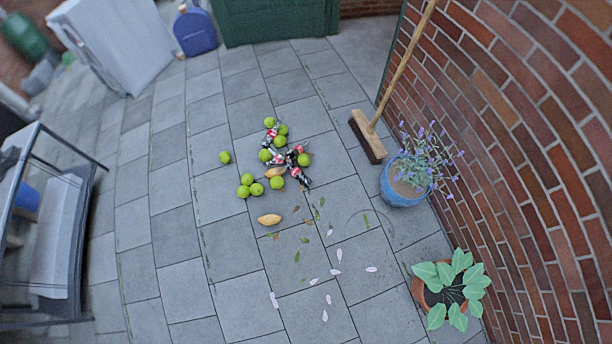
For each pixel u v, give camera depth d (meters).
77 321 0.683
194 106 1.383
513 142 0.531
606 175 0.270
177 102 1.408
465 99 0.668
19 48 1.328
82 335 0.749
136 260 0.968
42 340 0.672
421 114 0.948
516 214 0.580
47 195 0.852
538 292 0.506
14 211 0.668
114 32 1.032
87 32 0.852
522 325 0.576
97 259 0.952
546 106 0.390
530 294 0.542
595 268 0.306
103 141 1.300
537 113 0.423
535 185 0.487
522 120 0.478
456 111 0.732
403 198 0.888
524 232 0.556
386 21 1.806
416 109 0.971
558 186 0.410
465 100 0.670
